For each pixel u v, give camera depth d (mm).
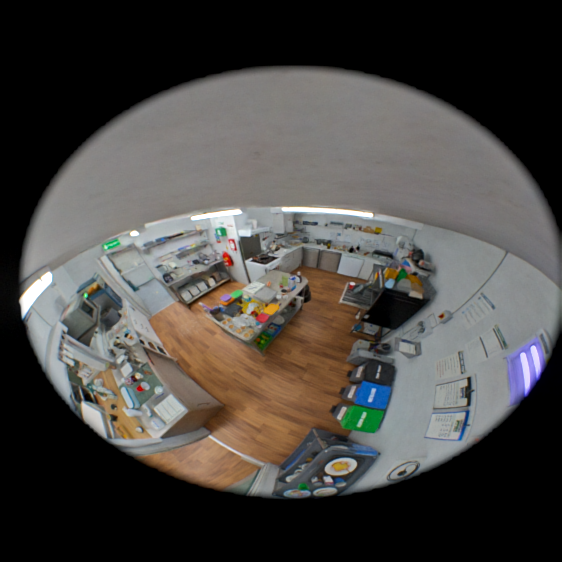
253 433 653
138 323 1350
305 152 66
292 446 505
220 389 1169
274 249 3428
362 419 562
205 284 3076
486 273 418
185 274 2304
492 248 354
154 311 2307
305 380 1384
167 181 81
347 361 1598
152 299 2676
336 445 362
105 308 922
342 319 2375
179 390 689
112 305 1093
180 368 1217
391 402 668
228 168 91
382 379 913
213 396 1054
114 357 591
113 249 1138
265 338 1748
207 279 2913
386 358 1207
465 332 474
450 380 346
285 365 1594
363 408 668
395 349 950
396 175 84
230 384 1262
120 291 1425
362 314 1652
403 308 1268
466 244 646
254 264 2750
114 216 117
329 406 1021
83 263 681
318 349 1832
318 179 158
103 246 940
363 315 1651
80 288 590
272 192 310
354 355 1413
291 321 2354
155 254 1925
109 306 1043
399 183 107
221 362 1554
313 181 174
